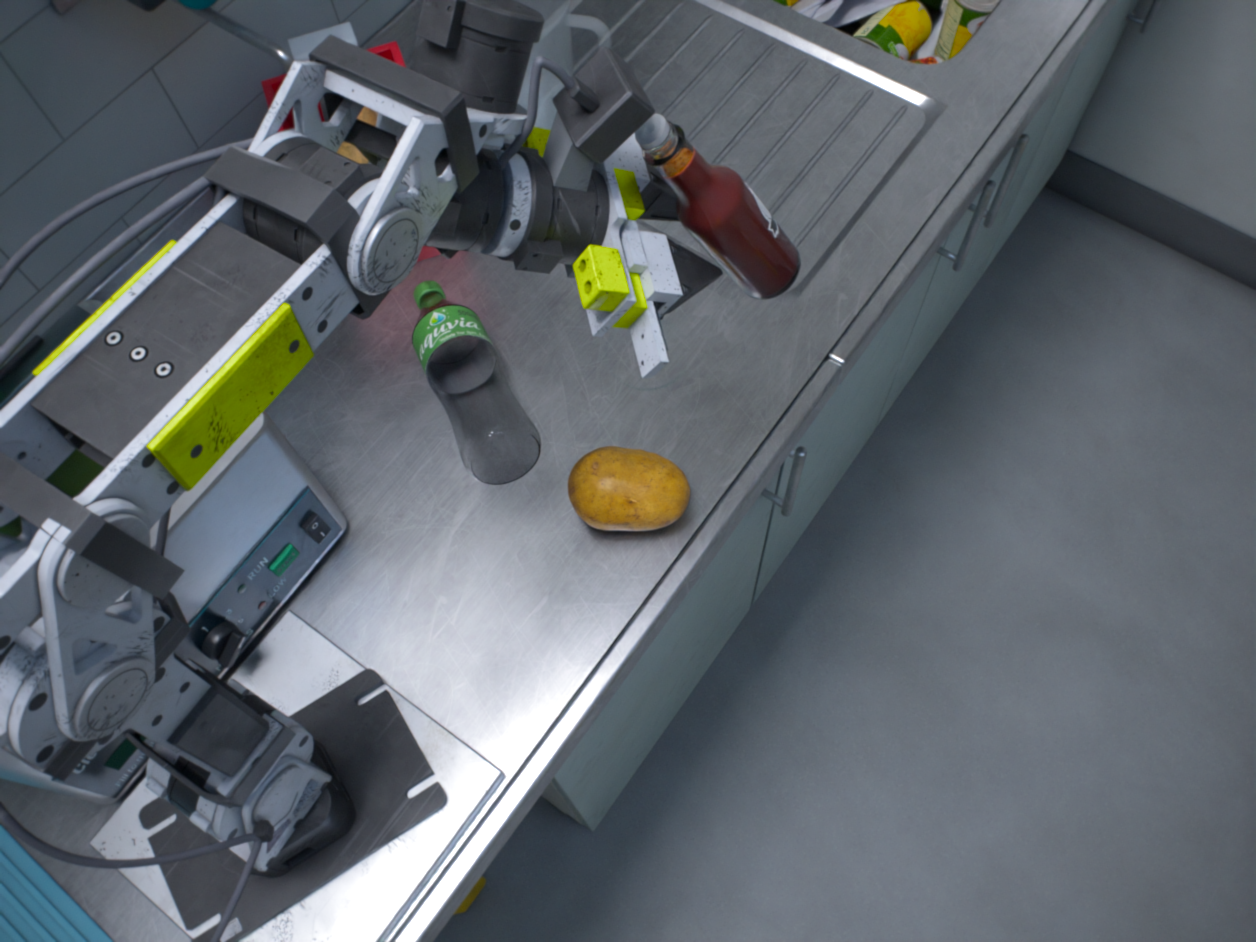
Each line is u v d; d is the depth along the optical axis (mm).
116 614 431
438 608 867
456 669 844
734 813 1644
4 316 887
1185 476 1863
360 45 1073
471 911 1596
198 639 776
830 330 970
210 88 942
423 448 933
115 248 435
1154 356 1973
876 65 1114
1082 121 1983
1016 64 1107
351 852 761
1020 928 1554
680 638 1249
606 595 866
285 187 438
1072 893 1571
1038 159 1711
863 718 1700
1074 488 1862
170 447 405
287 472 767
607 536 889
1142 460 1880
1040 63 1106
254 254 446
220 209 456
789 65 1128
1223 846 1590
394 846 771
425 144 454
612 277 562
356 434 942
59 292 424
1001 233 1839
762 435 925
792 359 958
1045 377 1962
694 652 1415
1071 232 2106
